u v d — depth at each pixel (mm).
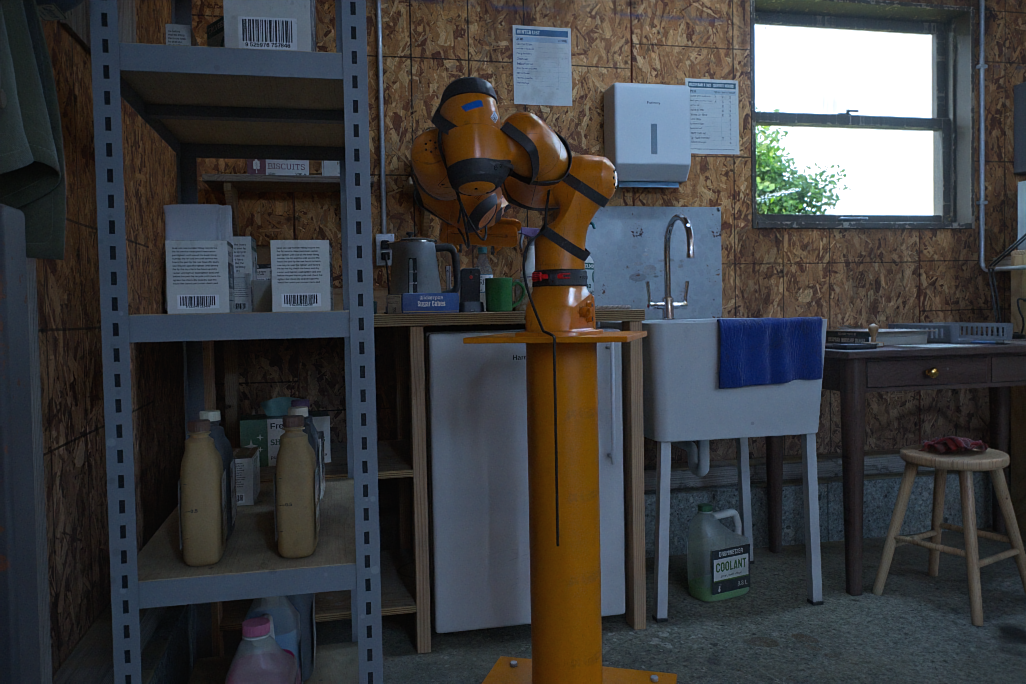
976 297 3347
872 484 3130
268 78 1374
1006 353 2614
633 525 2270
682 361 2294
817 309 3191
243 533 1490
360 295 1286
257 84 1409
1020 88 3323
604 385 2255
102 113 1198
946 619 2313
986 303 3358
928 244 3291
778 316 3156
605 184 1712
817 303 3190
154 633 1733
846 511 2522
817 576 2439
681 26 3035
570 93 2947
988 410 3376
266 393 2752
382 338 2830
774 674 1989
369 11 2789
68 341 1474
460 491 2176
